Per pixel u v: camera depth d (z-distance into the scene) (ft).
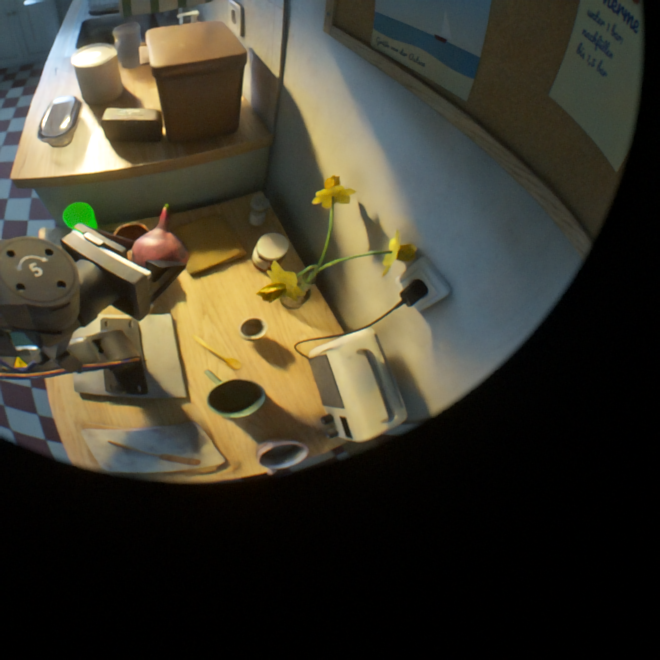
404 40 0.867
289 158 1.942
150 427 0.405
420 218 0.776
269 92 2.095
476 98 0.573
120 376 0.760
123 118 2.061
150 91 2.771
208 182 2.212
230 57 1.870
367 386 0.366
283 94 1.940
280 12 1.771
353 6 1.124
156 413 0.530
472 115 0.585
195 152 2.032
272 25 1.904
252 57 2.319
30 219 4.101
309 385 0.649
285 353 0.933
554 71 0.293
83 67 2.433
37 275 0.401
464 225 0.549
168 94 1.900
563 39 0.262
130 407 0.555
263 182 2.416
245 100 2.570
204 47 1.998
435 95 0.726
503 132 0.459
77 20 4.672
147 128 2.088
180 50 1.975
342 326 1.132
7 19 8.836
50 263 0.450
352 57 1.215
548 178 0.251
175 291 1.459
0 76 8.931
